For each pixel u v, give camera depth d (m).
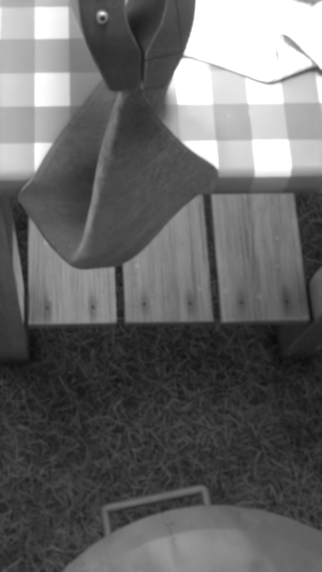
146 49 0.519
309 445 1.455
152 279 1.332
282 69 0.727
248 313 1.311
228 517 0.862
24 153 0.706
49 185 0.704
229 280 1.332
